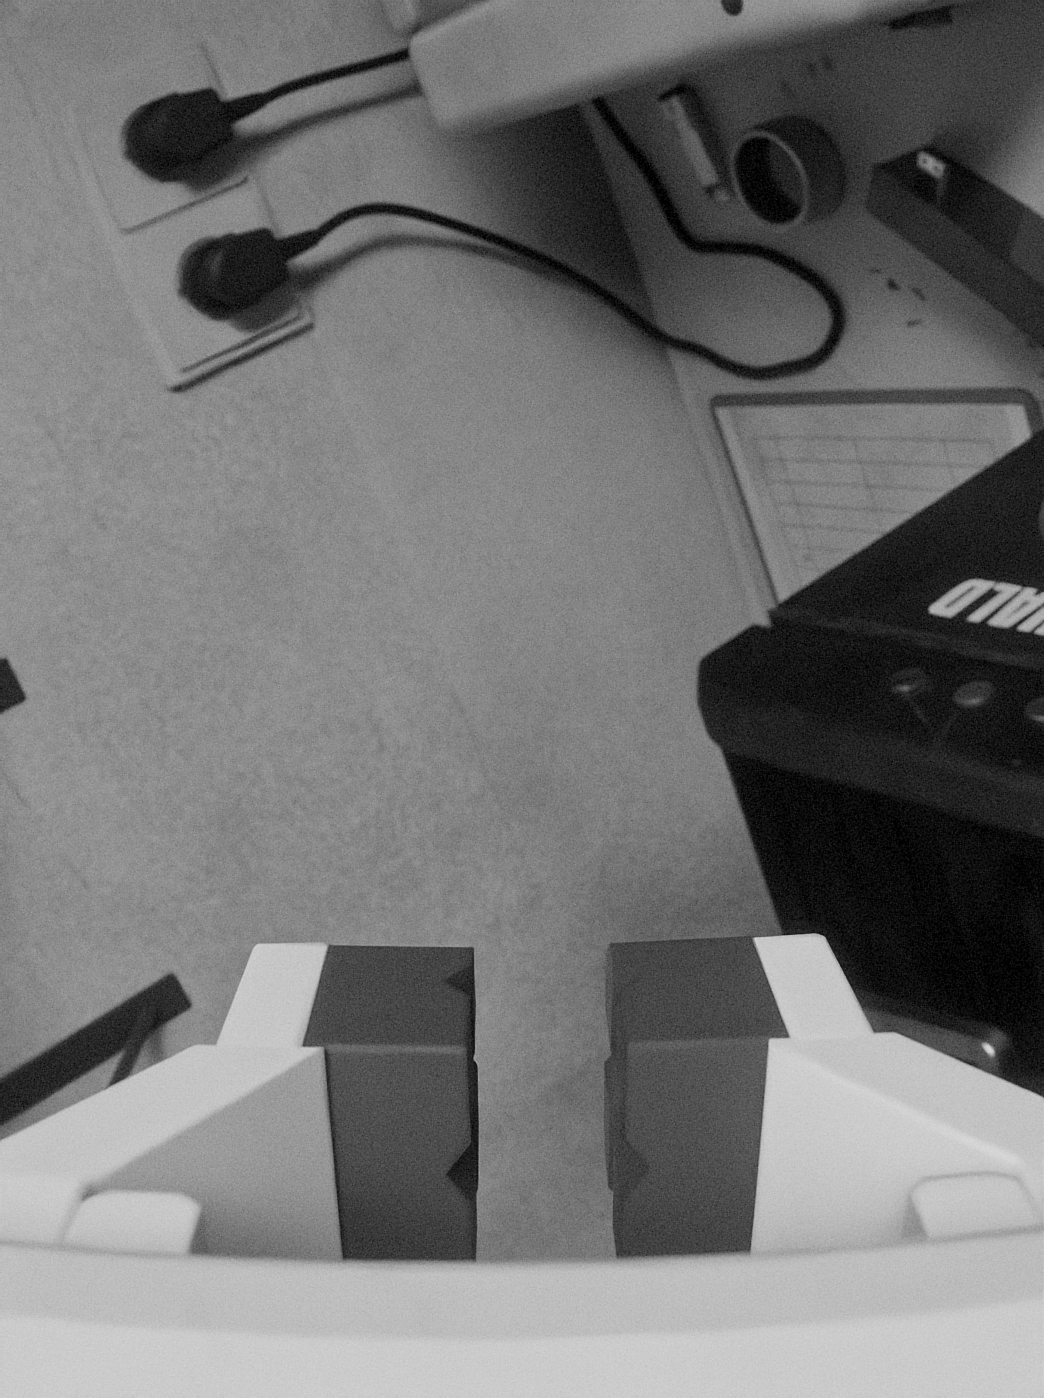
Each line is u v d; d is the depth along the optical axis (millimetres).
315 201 654
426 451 712
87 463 622
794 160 562
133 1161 65
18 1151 64
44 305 596
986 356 567
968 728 338
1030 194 500
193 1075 74
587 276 742
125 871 667
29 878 641
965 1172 65
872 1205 71
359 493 697
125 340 620
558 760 788
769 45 385
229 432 655
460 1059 79
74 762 644
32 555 616
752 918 889
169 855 677
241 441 659
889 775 355
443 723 745
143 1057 687
